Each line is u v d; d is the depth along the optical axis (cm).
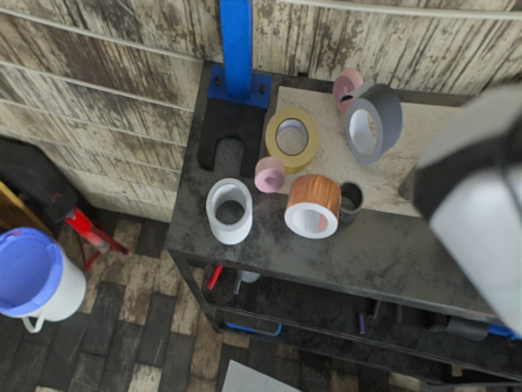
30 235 131.0
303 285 99.2
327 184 53.1
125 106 97.4
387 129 57.4
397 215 63.2
